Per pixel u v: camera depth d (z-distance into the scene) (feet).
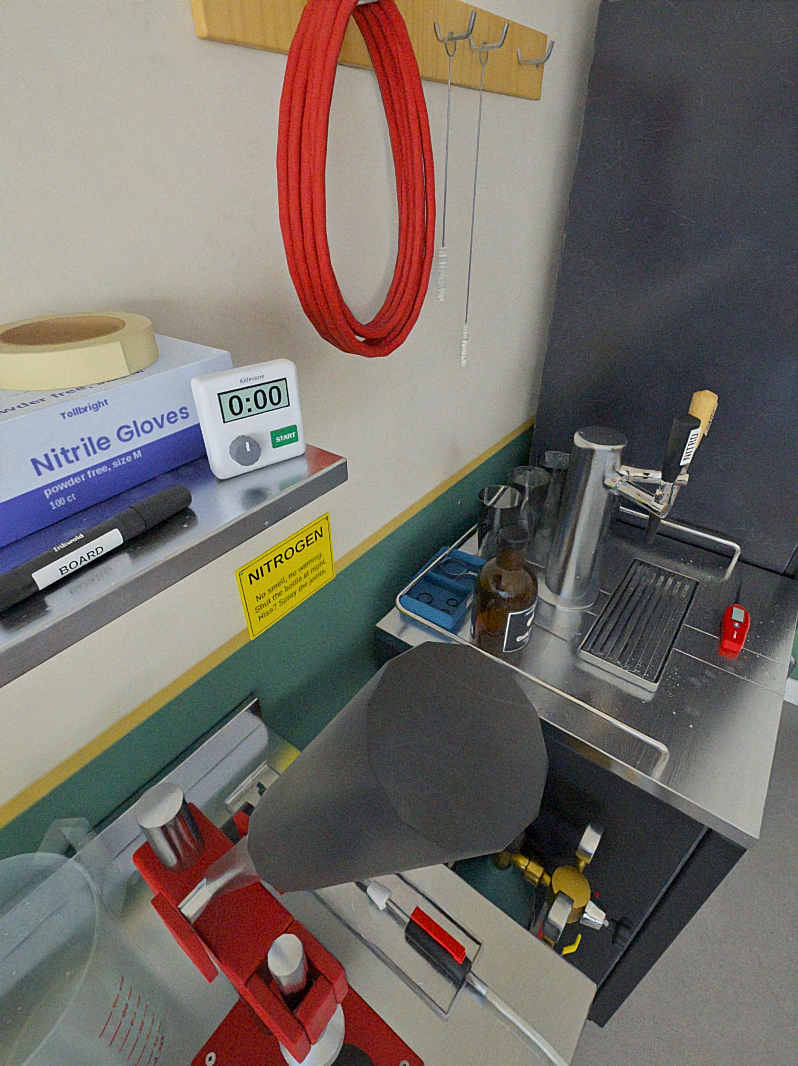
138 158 1.434
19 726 1.721
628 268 3.091
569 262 3.271
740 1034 3.793
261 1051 1.687
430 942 1.881
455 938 1.955
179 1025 1.768
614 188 2.952
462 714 0.236
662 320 3.109
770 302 2.767
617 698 2.569
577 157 2.992
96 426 1.117
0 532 1.031
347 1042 1.703
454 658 0.251
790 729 5.836
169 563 1.024
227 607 2.309
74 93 1.276
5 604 0.876
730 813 2.111
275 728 2.948
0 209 1.240
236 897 1.025
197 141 1.542
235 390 1.166
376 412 2.695
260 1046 1.696
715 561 3.451
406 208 2.092
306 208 1.634
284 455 1.326
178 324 1.687
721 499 3.373
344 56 1.778
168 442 1.273
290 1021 0.876
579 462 2.663
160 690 2.161
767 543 3.327
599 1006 3.497
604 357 3.407
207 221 1.648
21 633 0.851
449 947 1.835
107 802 2.138
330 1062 1.076
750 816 2.101
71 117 1.287
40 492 1.068
